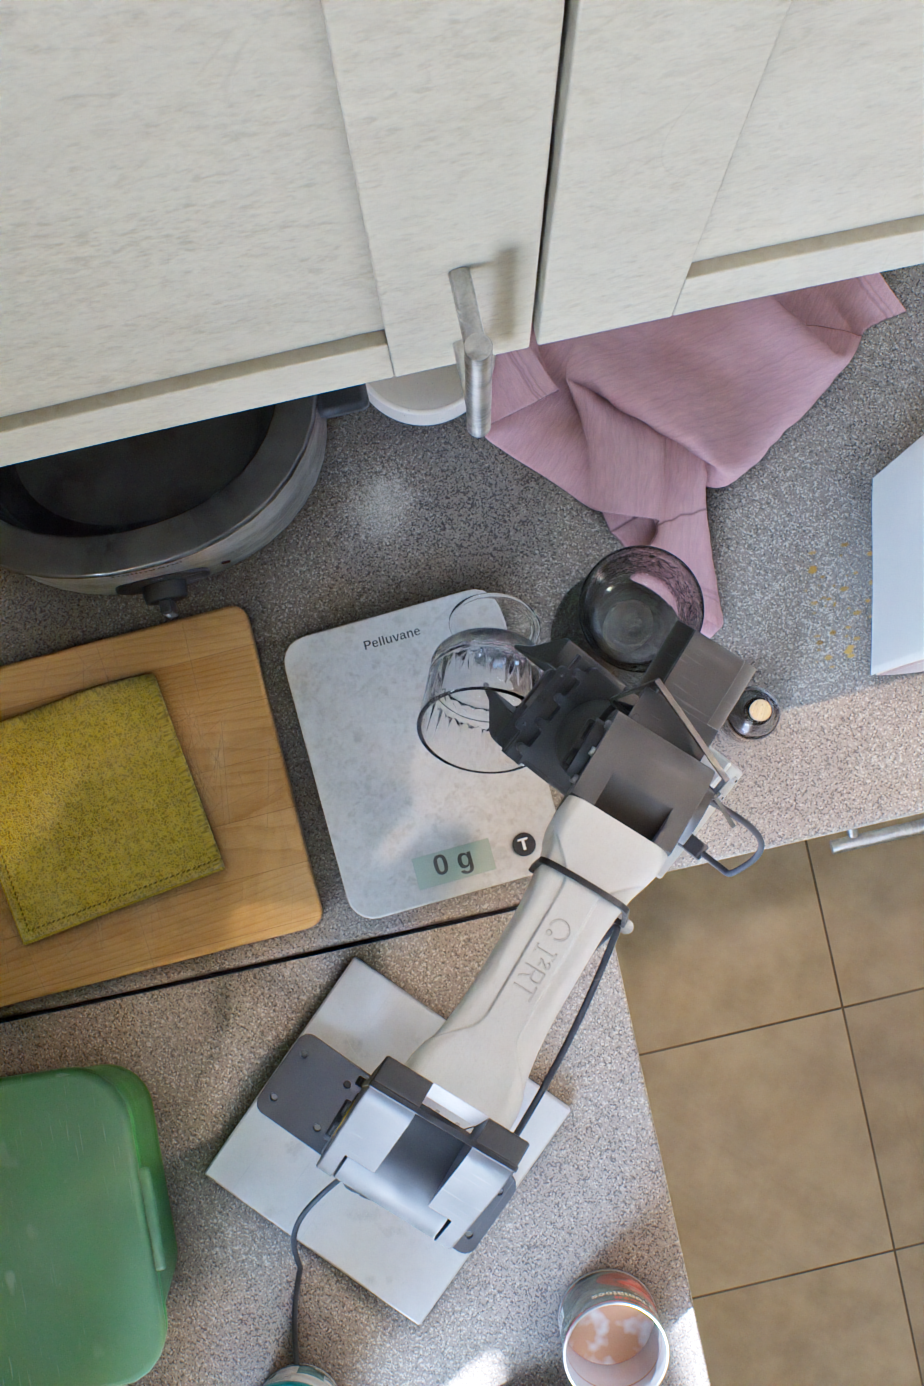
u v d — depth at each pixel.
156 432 1.505
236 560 1.505
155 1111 1.524
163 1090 1.525
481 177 0.718
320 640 1.526
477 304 0.834
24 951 1.509
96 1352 1.316
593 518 1.549
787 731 1.539
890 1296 2.411
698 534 1.533
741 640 1.543
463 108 0.642
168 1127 1.523
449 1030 1.078
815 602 1.544
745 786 1.537
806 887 2.439
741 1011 2.431
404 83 0.608
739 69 0.661
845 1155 2.421
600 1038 1.527
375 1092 1.059
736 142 0.742
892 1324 2.409
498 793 1.519
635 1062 1.526
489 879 1.516
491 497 1.550
